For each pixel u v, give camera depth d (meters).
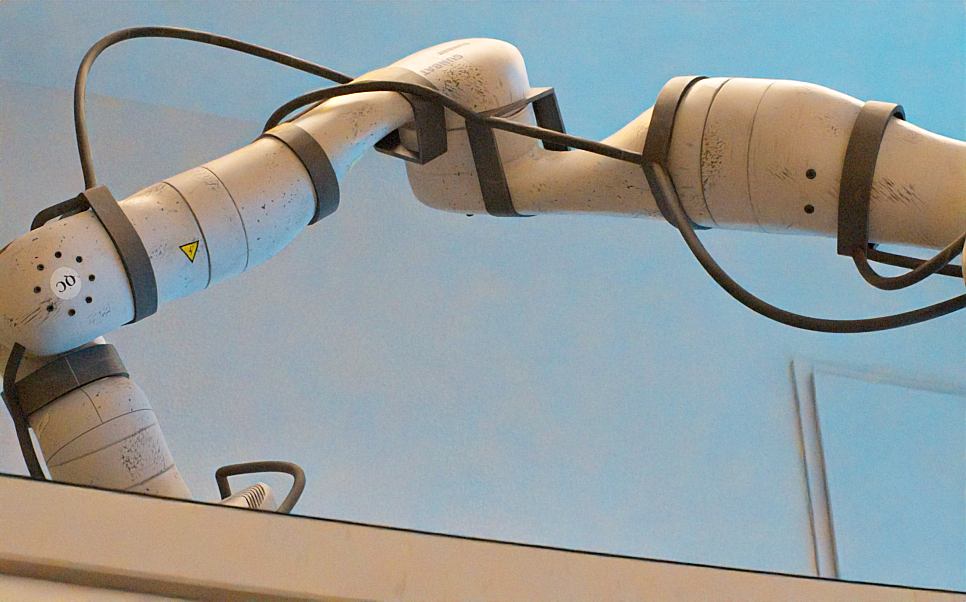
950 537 2.865
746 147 0.856
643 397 2.868
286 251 2.813
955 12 2.704
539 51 2.800
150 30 0.970
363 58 2.813
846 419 2.948
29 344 0.815
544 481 2.704
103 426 0.826
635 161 0.886
